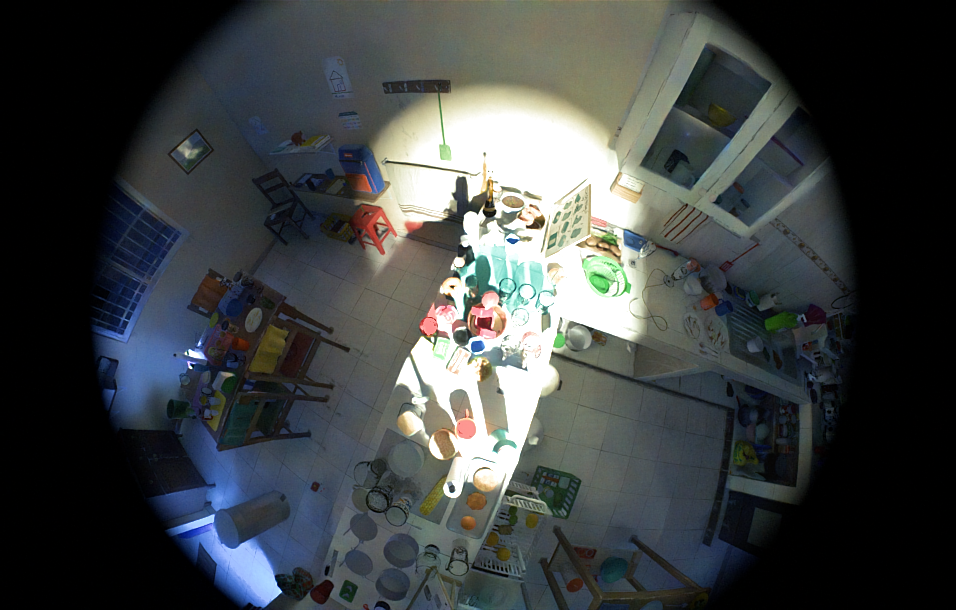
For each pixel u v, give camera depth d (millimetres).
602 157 914
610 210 1170
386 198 1769
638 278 1084
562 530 1203
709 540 878
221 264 1743
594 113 742
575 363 1782
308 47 670
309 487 1302
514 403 842
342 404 1634
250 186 1781
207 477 1142
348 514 628
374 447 761
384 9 510
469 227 950
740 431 1276
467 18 527
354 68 804
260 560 875
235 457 1307
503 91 802
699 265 1078
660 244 1188
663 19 298
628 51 457
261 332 1125
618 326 969
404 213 1771
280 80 866
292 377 1288
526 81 726
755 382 810
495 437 682
